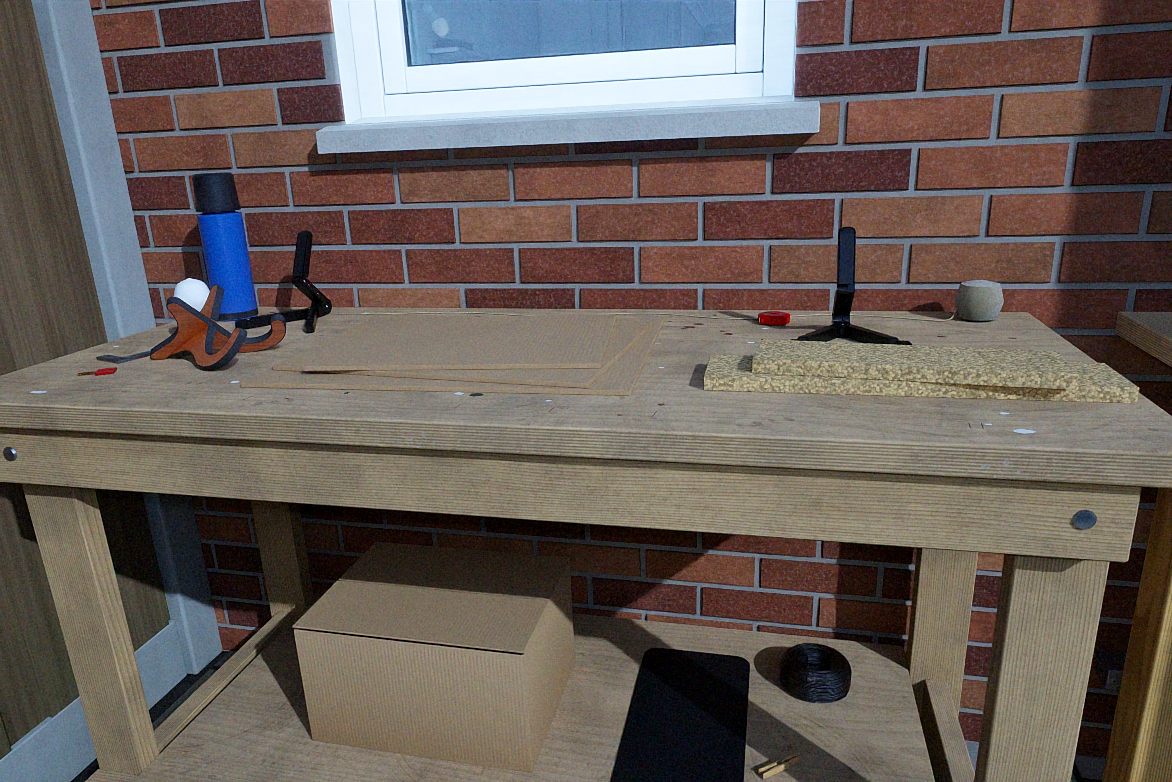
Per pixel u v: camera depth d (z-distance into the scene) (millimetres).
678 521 879
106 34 1524
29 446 1067
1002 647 878
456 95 1469
